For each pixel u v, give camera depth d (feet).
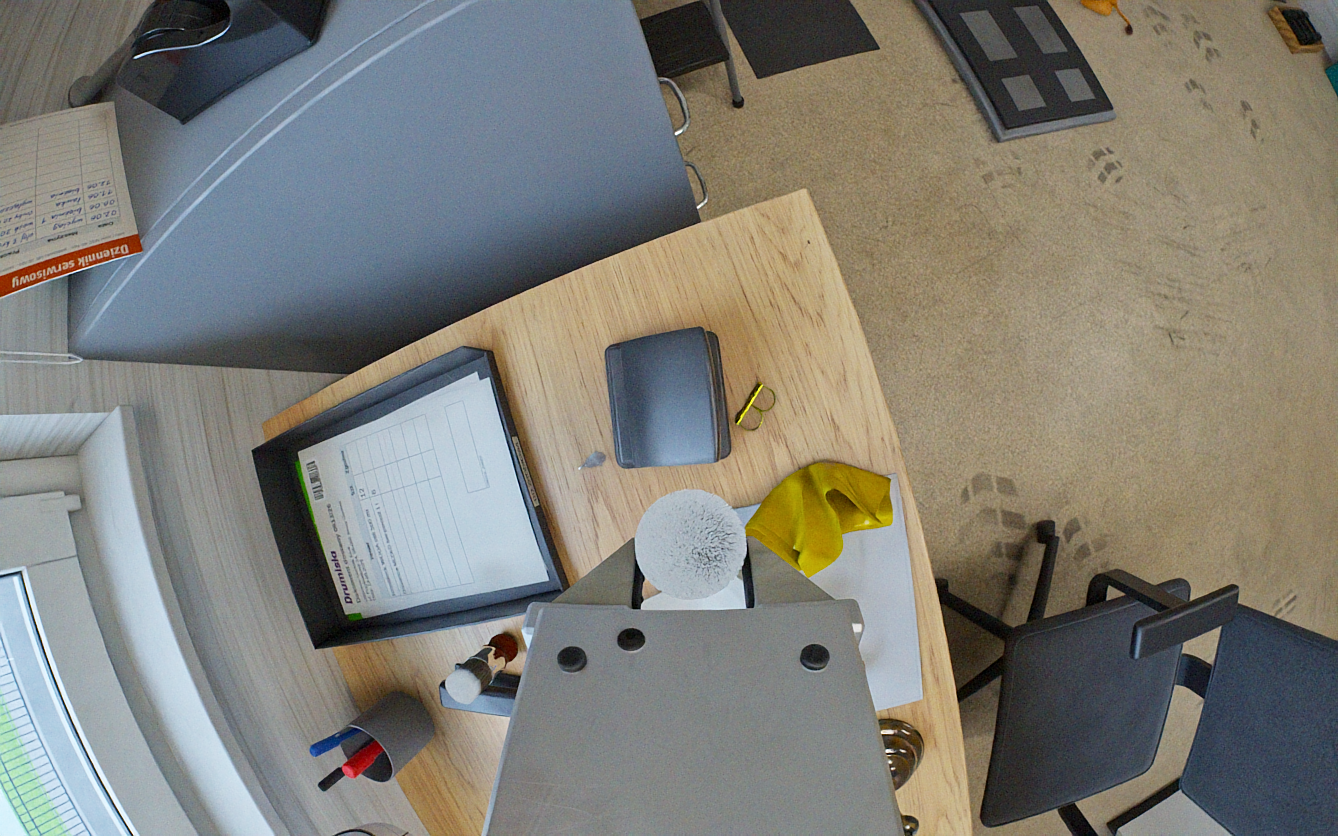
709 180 3.984
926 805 1.477
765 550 0.532
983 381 3.674
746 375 1.569
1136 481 3.426
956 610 3.469
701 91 3.978
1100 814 3.374
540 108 1.132
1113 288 3.441
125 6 1.083
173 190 0.863
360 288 1.693
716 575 0.483
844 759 0.254
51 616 0.906
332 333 1.965
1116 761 2.095
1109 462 3.479
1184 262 3.274
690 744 0.273
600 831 0.223
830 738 0.268
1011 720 2.274
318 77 0.778
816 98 3.830
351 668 1.837
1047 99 3.284
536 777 0.252
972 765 3.669
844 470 1.434
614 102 1.208
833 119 3.814
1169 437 3.355
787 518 1.461
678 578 0.475
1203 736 1.654
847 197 3.817
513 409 1.686
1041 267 3.563
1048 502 3.585
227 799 1.107
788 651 0.330
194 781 1.147
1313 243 2.805
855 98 3.777
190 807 1.139
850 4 3.725
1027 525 3.618
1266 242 3.009
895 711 1.502
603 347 1.636
